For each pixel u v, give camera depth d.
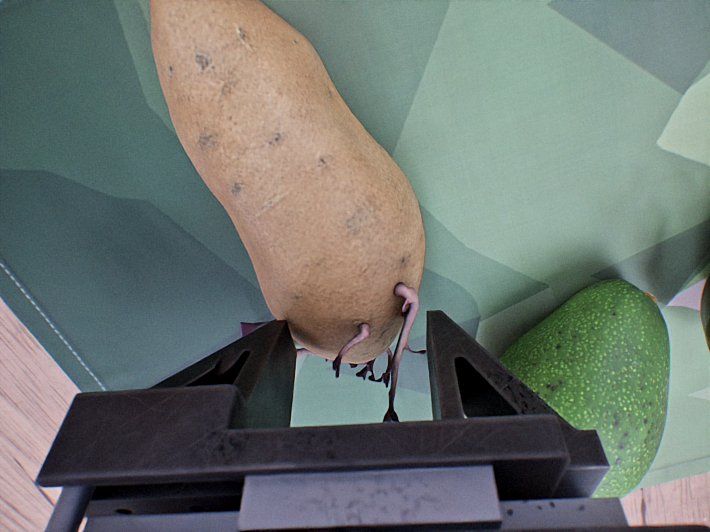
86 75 0.142
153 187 0.159
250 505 0.075
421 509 0.072
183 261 0.172
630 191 0.165
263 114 0.106
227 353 0.116
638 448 0.145
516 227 0.170
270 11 0.112
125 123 0.149
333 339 0.132
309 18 0.137
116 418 0.086
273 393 0.114
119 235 0.166
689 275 0.182
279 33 0.111
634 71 0.147
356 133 0.121
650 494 0.248
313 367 0.197
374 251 0.116
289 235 0.115
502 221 0.169
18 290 0.175
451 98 0.148
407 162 0.158
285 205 0.112
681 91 0.150
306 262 0.117
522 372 0.160
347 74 0.144
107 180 0.157
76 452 0.082
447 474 0.076
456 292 0.182
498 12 0.138
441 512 0.072
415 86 0.146
